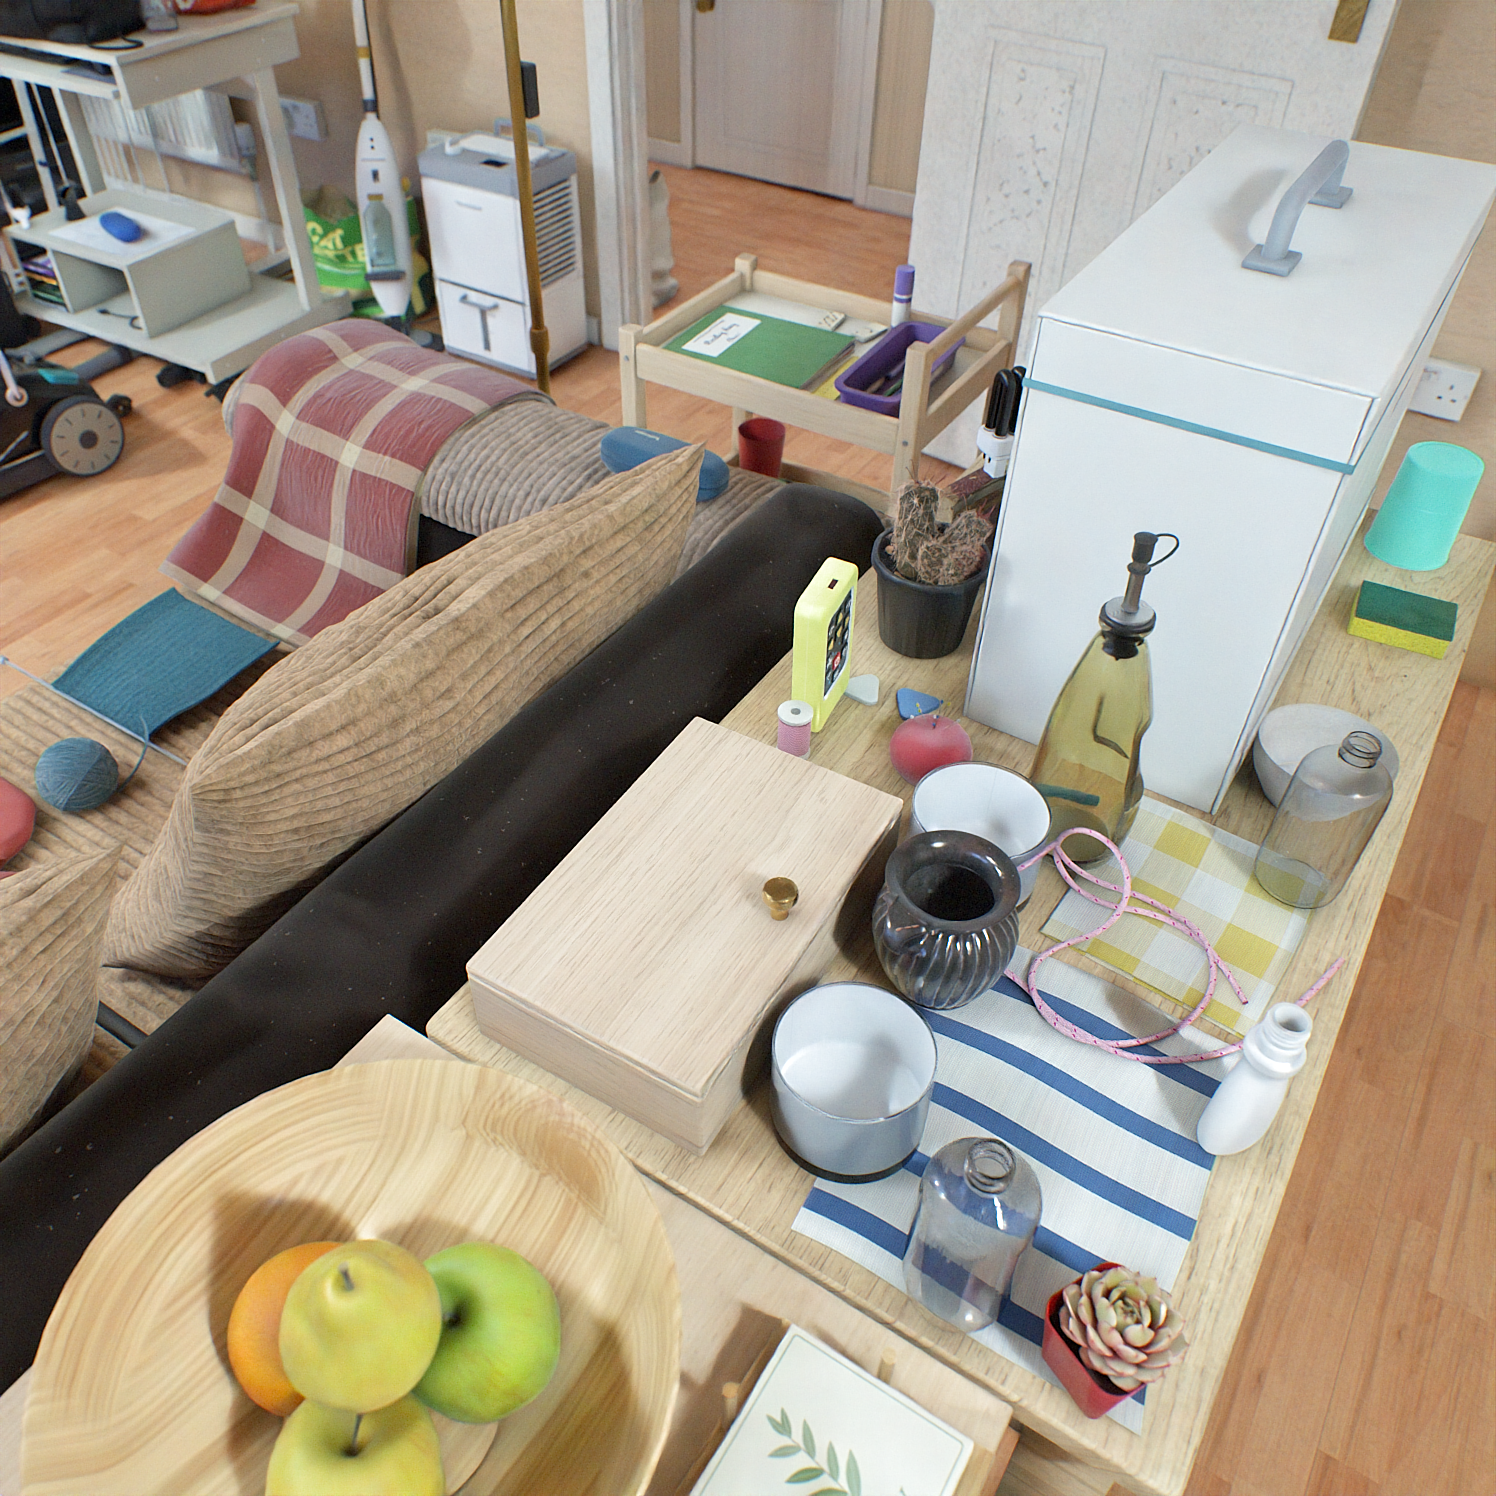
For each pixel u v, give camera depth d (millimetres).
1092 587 888
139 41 2486
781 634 1173
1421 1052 1652
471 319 3052
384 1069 642
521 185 1636
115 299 3199
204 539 1614
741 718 1028
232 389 1664
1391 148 1024
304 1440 518
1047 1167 733
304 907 897
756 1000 734
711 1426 593
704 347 1600
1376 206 927
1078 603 902
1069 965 840
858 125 3811
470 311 3038
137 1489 542
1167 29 2026
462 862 925
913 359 1357
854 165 3891
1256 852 913
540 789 981
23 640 2315
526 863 942
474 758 1014
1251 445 766
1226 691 876
